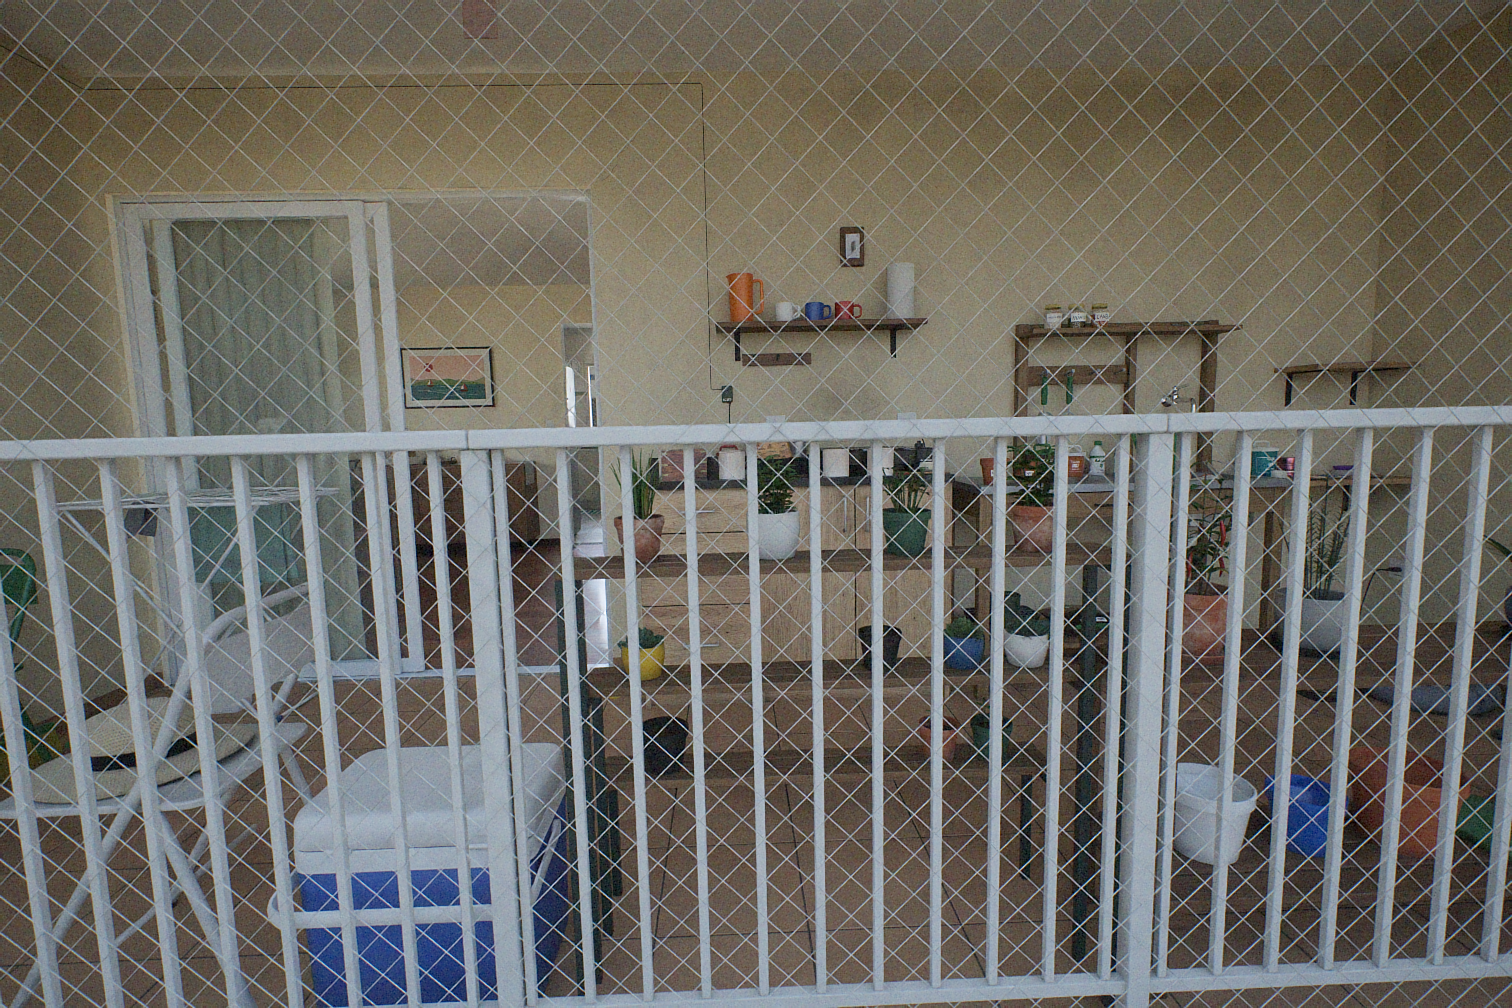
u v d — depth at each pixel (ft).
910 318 9.568
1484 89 8.797
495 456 3.657
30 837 3.816
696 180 9.881
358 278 10.041
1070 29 8.899
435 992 4.390
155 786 3.840
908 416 10.316
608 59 9.357
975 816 6.528
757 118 9.813
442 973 4.375
